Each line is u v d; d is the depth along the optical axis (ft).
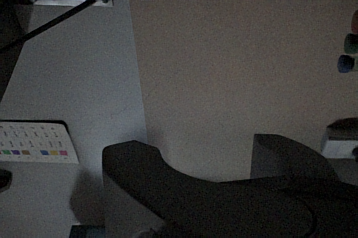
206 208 0.664
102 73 2.940
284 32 2.605
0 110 3.298
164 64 2.849
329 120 3.229
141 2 2.479
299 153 0.825
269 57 2.764
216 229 0.622
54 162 3.809
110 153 0.856
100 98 3.142
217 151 3.605
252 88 2.993
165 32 2.640
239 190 0.706
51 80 3.016
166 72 2.906
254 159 0.938
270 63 2.804
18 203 4.461
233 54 2.756
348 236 0.613
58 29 2.660
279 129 3.338
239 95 3.055
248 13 2.508
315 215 0.655
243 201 0.681
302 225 0.632
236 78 2.923
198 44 2.703
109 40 2.709
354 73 2.846
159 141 3.528
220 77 2.922
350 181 3.872
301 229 0.625
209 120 3.288
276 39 2.649
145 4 2.489
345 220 0.644
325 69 2.828
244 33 2.622
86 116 3.312
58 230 4.933
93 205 4.440
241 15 2.521
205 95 3.069
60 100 3.178
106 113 3.274
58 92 3.110
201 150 3.603
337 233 0.618
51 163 3.852
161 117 3.284
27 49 2.800
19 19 2.615
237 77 2.916
